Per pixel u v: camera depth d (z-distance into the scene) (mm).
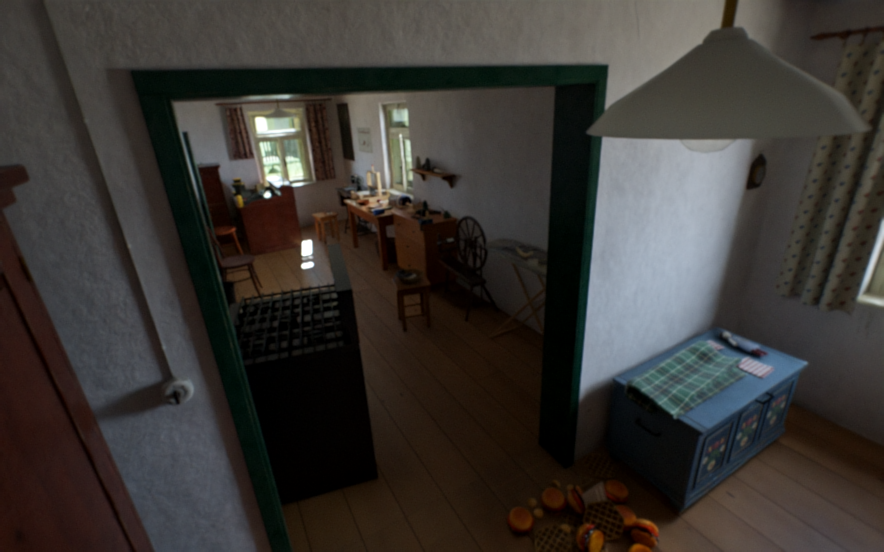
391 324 4106
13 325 728
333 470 2279
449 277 4837
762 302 2823
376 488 2345
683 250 2343
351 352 2064
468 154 4169
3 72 871
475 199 4240
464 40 1343
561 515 2118
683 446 1987
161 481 1290
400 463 2500
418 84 1296
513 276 3968
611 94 1725
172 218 1097
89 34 917
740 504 2137
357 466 2317
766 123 352
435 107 4518
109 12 922
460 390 3105
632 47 1704
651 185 2031
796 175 2506
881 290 2371
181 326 1186
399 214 4941
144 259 1093
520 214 3671
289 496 2253
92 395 1128
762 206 2638
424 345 3714
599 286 2068
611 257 2046
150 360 1173
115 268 1068
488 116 3755
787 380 2262
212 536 1433
